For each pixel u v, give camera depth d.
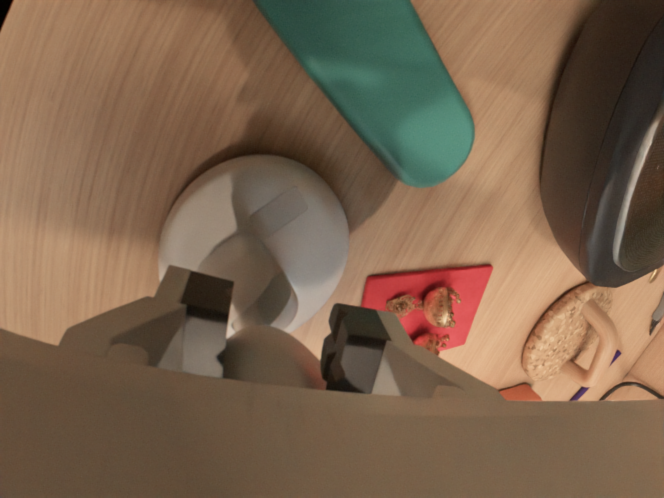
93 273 0.052
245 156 0.085
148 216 0.065
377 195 0.140
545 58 0.166
